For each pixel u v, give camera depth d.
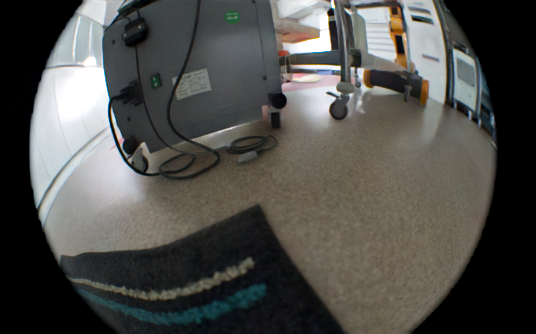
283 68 3.120
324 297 0.075
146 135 0.244
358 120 0.387
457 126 0.262
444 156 0.162
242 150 0.302
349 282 0.081
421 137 0.254
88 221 0.128
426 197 0.118
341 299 0.068
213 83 0.256
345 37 0.255
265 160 0.273
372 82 0.870
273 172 0.240
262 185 0.217
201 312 0.064
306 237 0.137
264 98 0.309
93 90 0.718
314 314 0.059
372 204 0.150
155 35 0.161
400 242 0.091
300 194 0.192
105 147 0.640
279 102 0.308
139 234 0.141
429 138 0.240
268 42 0.250
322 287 0.085
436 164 0.157
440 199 0.098
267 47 0.255
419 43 0.638
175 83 0.210
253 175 0.240
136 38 0.131
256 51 0.253
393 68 0.367
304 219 0.157
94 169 0.358
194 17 0.174
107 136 1.076
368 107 0.499
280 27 1.001
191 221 0.169
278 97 0.302
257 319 0.062
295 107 0.554
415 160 0.191
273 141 0.332
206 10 0.174
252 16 0.210
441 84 0.610
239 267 0.110
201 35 0.200
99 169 0.347
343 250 0.113
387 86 0.755
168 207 0.191
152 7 0.122
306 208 0.170
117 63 0.147
